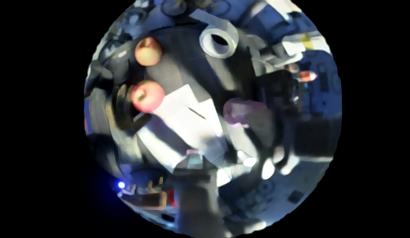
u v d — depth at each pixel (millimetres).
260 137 113
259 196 1311
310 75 211
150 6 462
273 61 343
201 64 225
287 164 61
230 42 158
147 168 166
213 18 125
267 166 77
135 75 159
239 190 1539
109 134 120
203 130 233
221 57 227
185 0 520
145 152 173
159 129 190
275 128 81
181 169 108
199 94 227
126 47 129
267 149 81
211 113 240
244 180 1549
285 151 70
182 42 199
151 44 112
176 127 206
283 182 1427
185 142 215
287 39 142
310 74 209
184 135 214
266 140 84
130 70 147
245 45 283
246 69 284
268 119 85
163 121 194
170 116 200
